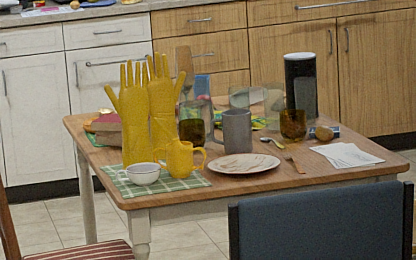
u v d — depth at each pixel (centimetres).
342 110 567.8
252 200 254.7
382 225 260.6
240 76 554.5
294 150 324.5
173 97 325.9
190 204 299.0
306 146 327.6
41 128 541.9
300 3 551.4
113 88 543.6
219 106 387.8
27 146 542.7
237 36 549.6
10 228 297.3
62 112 541.9
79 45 535.9
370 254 262.9
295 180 297.5
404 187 259.3
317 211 256.6
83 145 352.4
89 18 582.1
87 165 393.6
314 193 256.1
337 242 260.0
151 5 537.6
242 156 317.6
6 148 541.1
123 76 314.2
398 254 264.2
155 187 300.7
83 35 535.2
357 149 318.7
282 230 257.0
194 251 465.3
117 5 539.6
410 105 573.5
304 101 356.6
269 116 367.2
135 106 315.4
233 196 300.6
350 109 568.3
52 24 531.4
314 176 298.5
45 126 542.0
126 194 296.9
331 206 256.8
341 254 261.5
